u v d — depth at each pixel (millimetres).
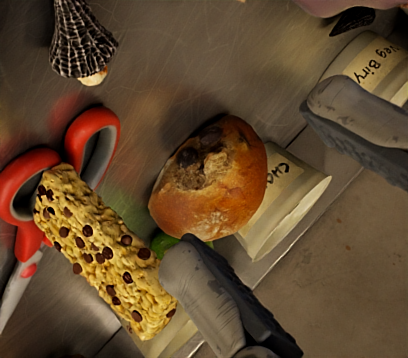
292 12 440
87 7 234
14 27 228
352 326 705
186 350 716
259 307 135
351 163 722
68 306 519
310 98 147
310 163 730
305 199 703
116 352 729
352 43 621
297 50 510
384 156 129
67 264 447
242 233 630
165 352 676
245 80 465
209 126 457
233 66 426
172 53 342
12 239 350
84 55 241
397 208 719
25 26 232
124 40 294
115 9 270
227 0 348
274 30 438
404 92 694
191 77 385
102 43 243
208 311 134
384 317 701
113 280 293
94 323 625
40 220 317
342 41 599
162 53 333
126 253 282
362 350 698
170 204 453
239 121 470
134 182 436
